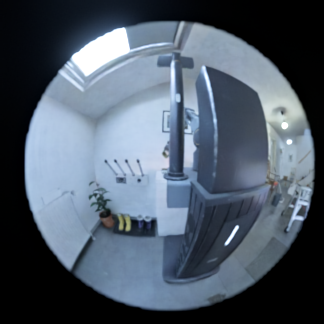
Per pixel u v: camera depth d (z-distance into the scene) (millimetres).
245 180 145
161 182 729
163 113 987
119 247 584
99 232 687
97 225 782
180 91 224
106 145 960
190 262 181
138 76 603
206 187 166
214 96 119
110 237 684
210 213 136
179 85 219
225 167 139
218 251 165
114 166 1018
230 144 134
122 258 448
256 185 149
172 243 584
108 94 615
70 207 363
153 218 1193
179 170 262
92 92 421
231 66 409
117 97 764
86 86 312
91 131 817
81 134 633
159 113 1000
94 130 880
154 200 1159
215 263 193
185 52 372
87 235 440
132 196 1109
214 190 145
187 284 215
